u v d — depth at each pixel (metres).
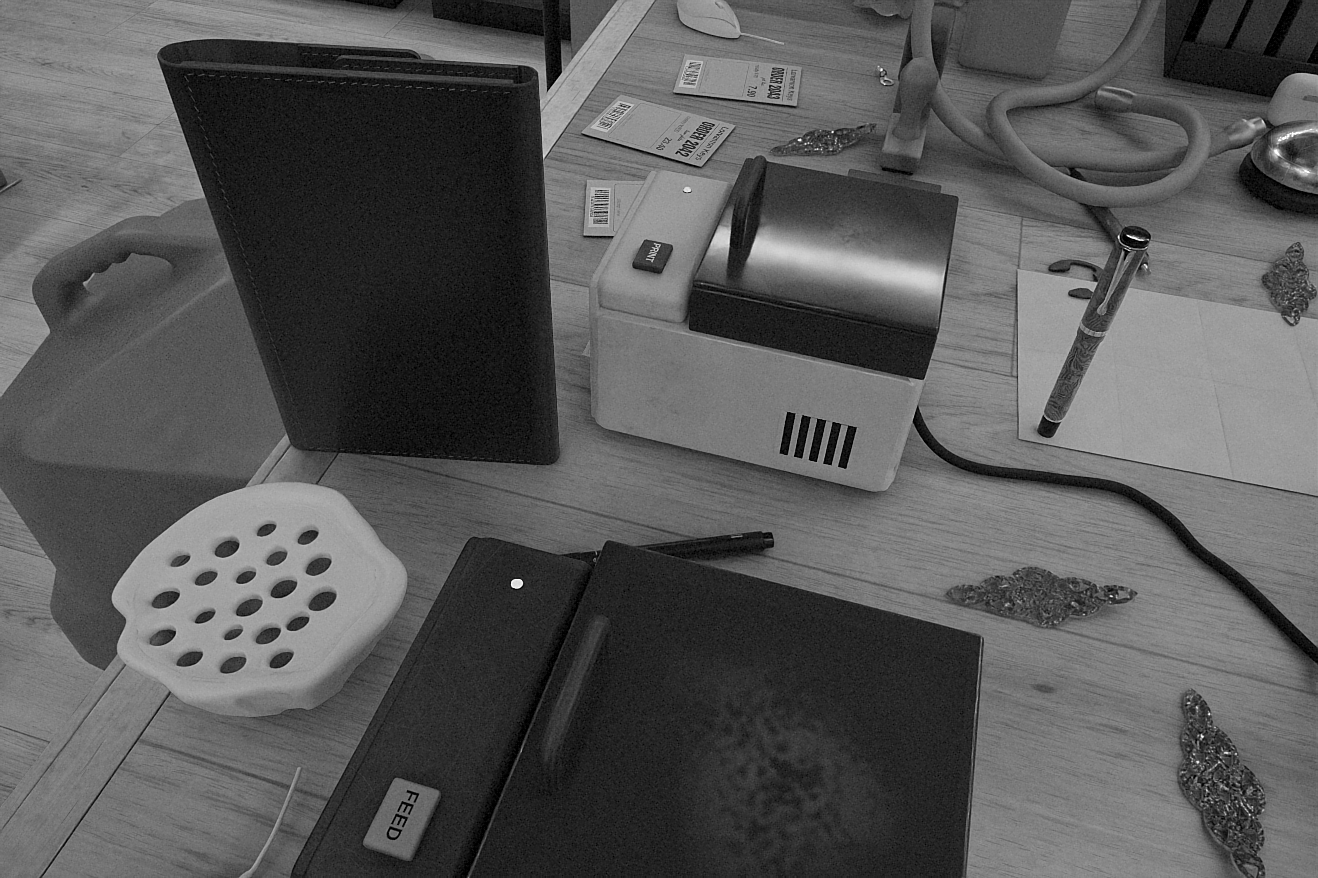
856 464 0.532
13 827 0.411
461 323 0.484
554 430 0.540
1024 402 0.603
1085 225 0.736
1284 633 0.497
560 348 0.624
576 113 0.825
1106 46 0.941
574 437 0.572
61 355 1.000
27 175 2.176
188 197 2.140
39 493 0.949
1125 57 0.857
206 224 0.976
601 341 0.521
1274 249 0.723
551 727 0.288
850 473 0.538
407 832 0.298
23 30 2.636
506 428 0.536
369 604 0.425
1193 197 0.767
